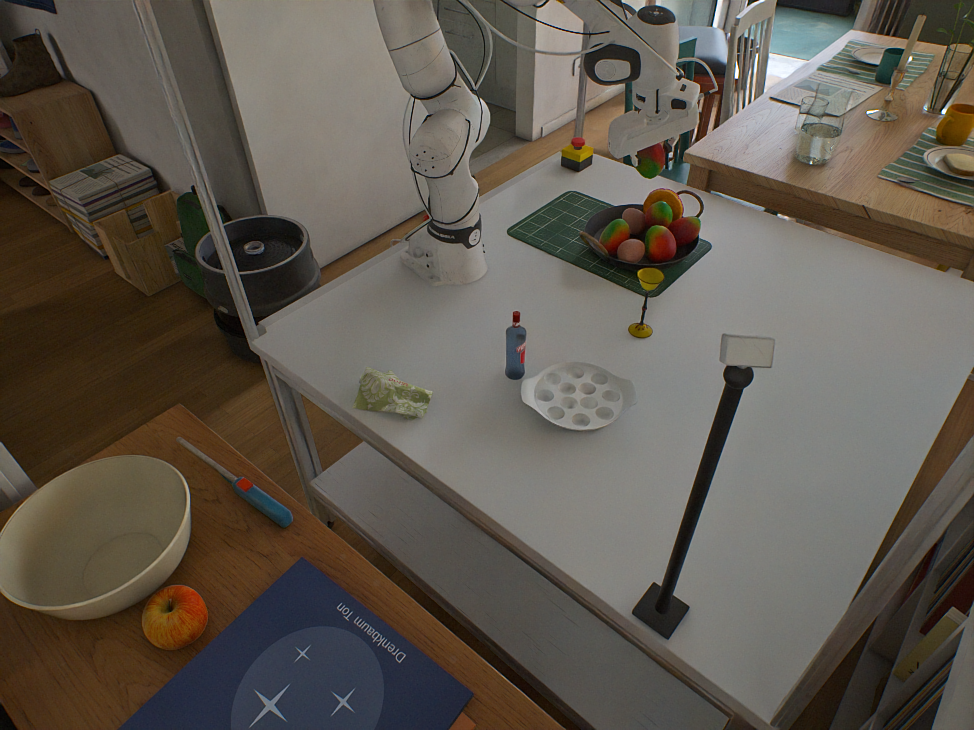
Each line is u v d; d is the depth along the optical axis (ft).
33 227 10.279
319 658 2.818
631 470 3.819
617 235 5.242
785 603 3.223
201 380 7.748
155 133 8.954
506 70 12.731
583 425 4.058
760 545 3.455
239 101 7.363
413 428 4.077
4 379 7.804
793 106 7.194
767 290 5.059
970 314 4.814
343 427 7.180
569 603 4.857
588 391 4.275
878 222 5.771
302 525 3.357
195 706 2.688
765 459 3.867
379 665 2.793
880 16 12.404
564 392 4.271
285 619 2.946
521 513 3.614
